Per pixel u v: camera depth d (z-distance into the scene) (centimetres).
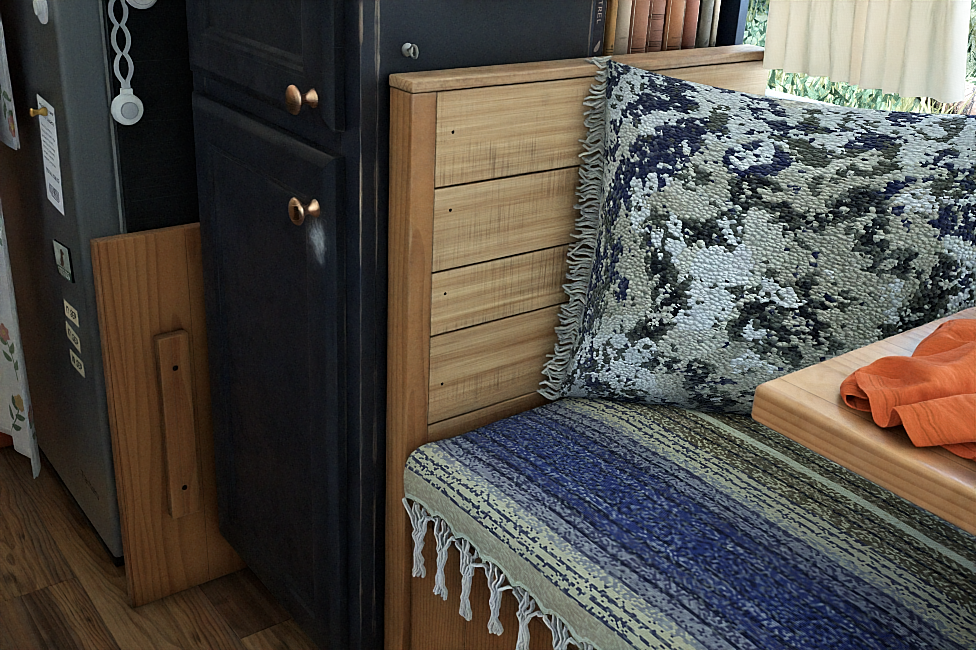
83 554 174.3
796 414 74.1
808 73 124.0
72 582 167.6
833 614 89.3
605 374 121.2
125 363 147.3
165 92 140.5
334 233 110.7
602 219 117.3
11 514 183.8
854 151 106.8
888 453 68.7
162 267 145.7
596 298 119.0
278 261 123.9
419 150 104.1
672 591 92.4
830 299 111.1
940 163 105.1
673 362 116.9
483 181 110.9
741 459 111.7
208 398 157.4
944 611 90.8
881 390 72.0
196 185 147.7
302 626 139.3
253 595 166.7
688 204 111.8
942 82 111.7
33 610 161.0
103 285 141.5
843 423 71.6
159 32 137.3
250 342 135.9
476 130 107.8
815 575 94.0
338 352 116.2
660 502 103.7
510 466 110.5
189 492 159.0
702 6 129.8
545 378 127.1
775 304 112.3
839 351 112.7
